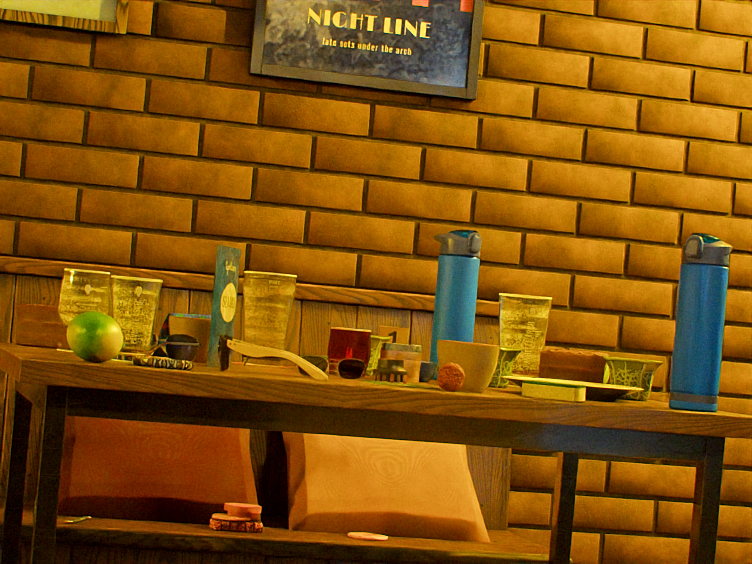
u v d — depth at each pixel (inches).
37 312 122.00
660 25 158.30
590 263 156.67
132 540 128.26
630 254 157.49
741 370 159.81
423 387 107.05
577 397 107.48
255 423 103.00
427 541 138.30
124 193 147.78
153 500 135.45
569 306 156.46
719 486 109.50
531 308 125.59
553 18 155.91
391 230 152.74
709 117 159.12
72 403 100.65
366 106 152.25
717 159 159.29
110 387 99.57
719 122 159.33
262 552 130.37
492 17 154.69
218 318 112.14
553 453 156.15
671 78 158.32
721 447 109.53
